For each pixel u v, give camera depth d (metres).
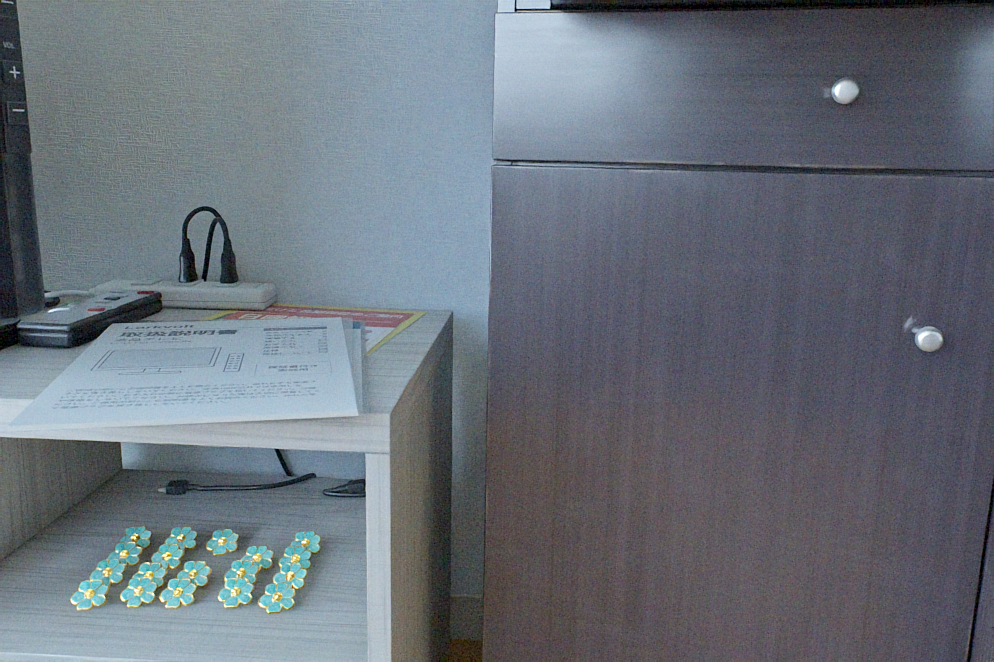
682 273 0.685
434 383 0.831
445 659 1.012
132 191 0.995
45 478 0.879
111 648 0.681
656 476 0.724
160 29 0.954
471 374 1.012
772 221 0.662
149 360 0.690
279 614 0.732
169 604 0.737
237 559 0.823
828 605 0.716
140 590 0.744
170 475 1.019
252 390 0.617
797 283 0.668
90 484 0.965
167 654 0.674
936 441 0.671
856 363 0.671
